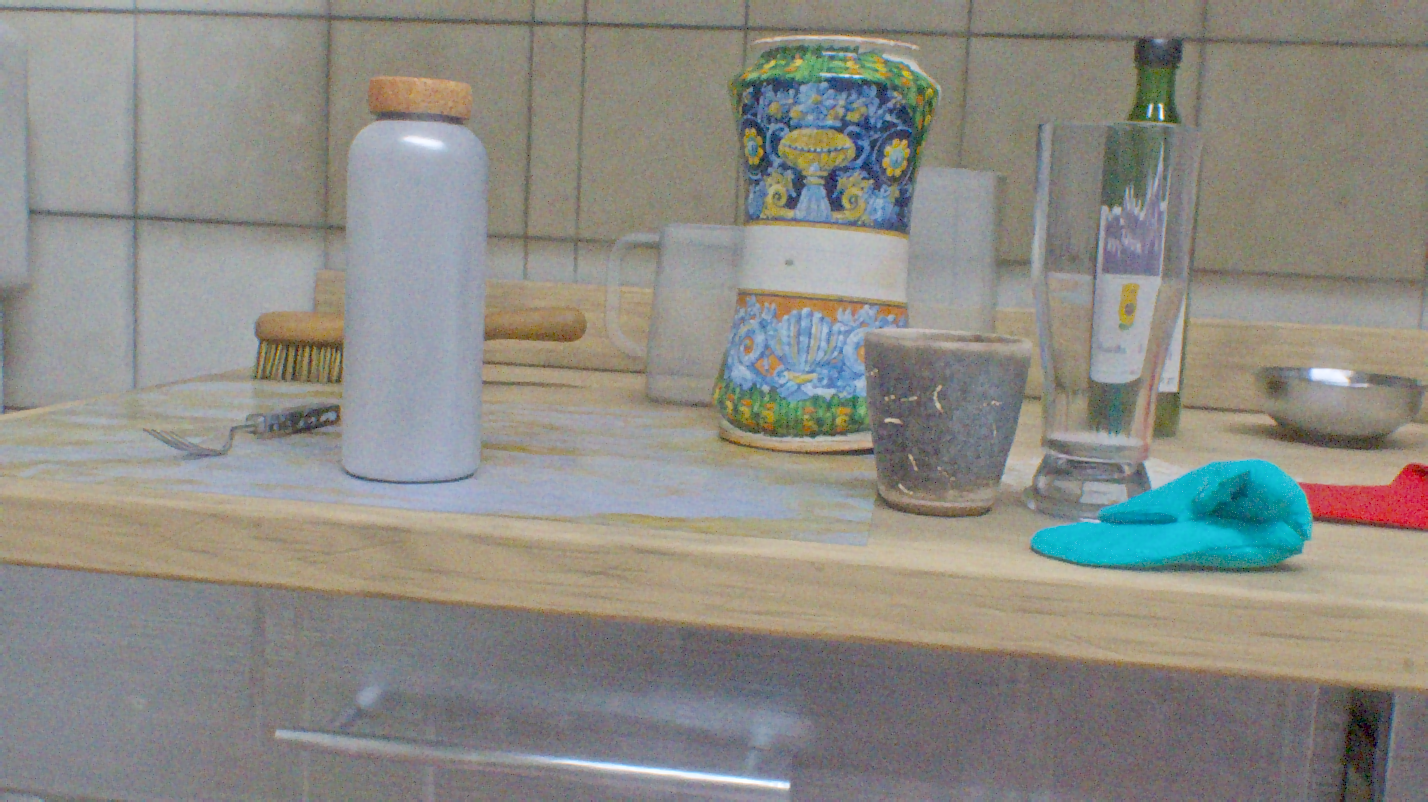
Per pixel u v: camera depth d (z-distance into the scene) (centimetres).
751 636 66.8
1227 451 100.1
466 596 65.7
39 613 72.6
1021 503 76.9
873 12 128.2
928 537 67.2
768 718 67.1
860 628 62.9
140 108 140.3
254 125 138.6
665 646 67.5
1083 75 125.8
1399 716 62.5
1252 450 101.2
